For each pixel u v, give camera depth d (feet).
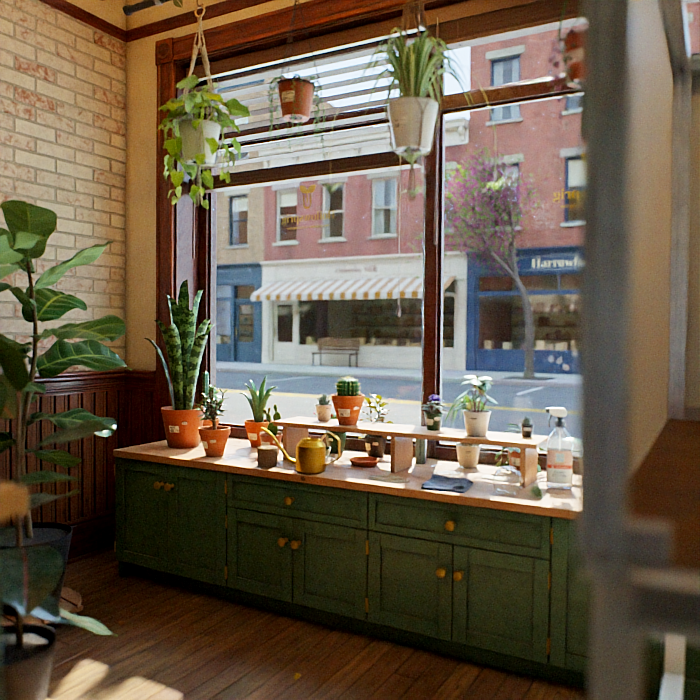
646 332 3.989
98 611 8.720
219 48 10.330
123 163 11.412
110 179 11.163
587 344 2.180
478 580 7.245
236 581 8.830
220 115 8.144
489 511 7.144
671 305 5.794
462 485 7.574
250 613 8.722
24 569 5.177
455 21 8.740
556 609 6.821
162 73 10.913
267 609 8.831
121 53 11.298
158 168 10.984
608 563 2.161
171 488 9.353
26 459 9.887
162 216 10.967
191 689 6.838
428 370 9.409
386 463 9.009
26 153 9.803
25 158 9.792
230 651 7.670
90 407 10.861
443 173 9.342
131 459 9.722
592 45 2.153
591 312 2.172
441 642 7.647
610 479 2.154
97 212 10.950
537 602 6.914
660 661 6.400
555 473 7.568
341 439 9.720
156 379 11.093
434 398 8.499
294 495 8.384
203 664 7.360
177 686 6.892
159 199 11.001
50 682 6.930
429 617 7.532
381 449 9.417
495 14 8.472
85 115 10.695
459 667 7.346
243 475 8.734
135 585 9.634
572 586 6.765
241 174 10.469
